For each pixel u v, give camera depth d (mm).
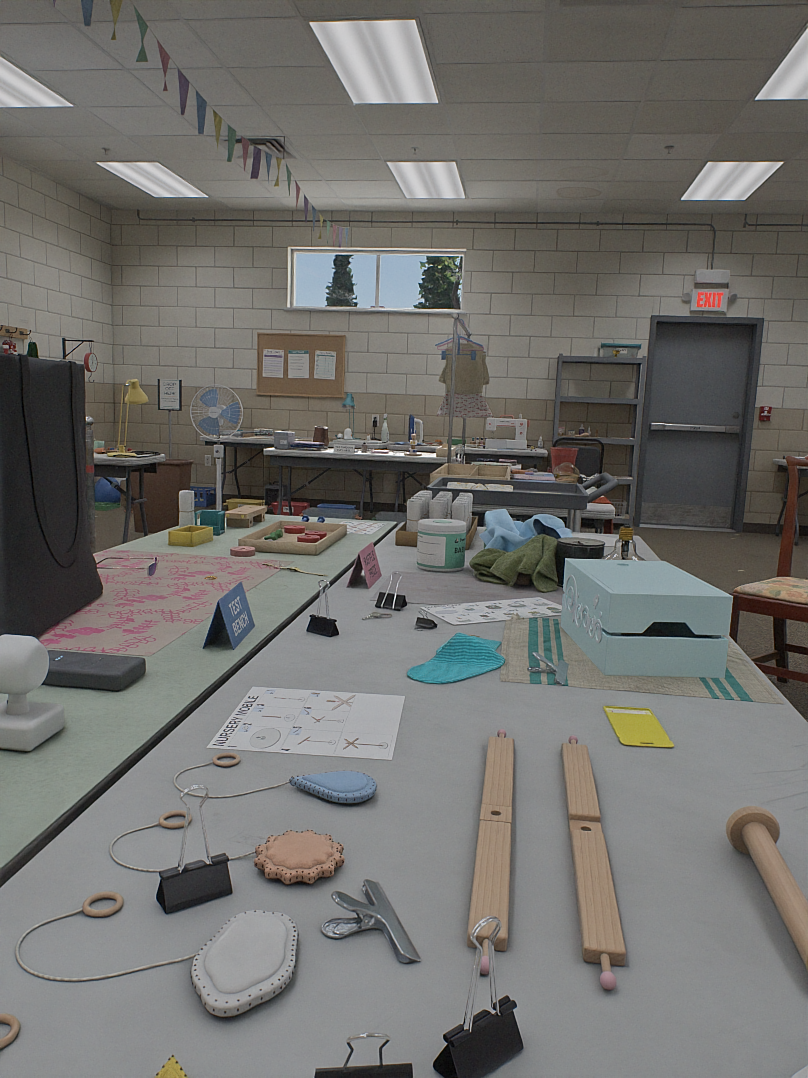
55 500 1354
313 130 5924
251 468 8912
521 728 992
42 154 6786
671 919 627
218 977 523
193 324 8762
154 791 798
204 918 607
